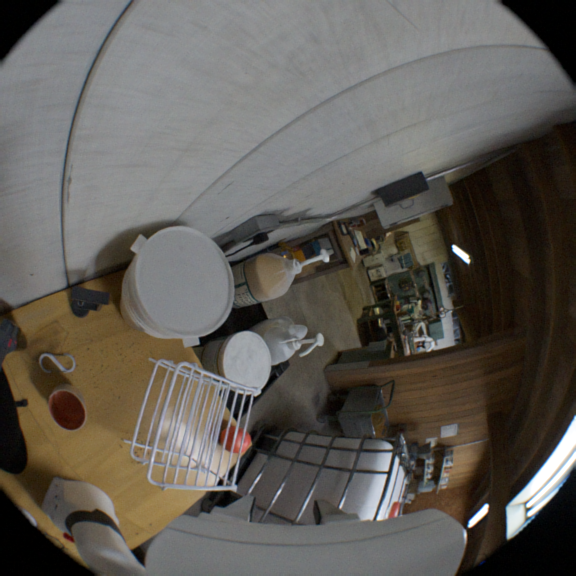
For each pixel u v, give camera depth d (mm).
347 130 244
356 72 125
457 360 1662
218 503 889
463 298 4199
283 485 926
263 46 83
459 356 1643
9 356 150
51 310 267
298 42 84
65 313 294
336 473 893
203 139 166
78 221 166
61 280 263
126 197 189
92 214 174
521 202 790
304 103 162
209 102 121
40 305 247
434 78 129
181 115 122
